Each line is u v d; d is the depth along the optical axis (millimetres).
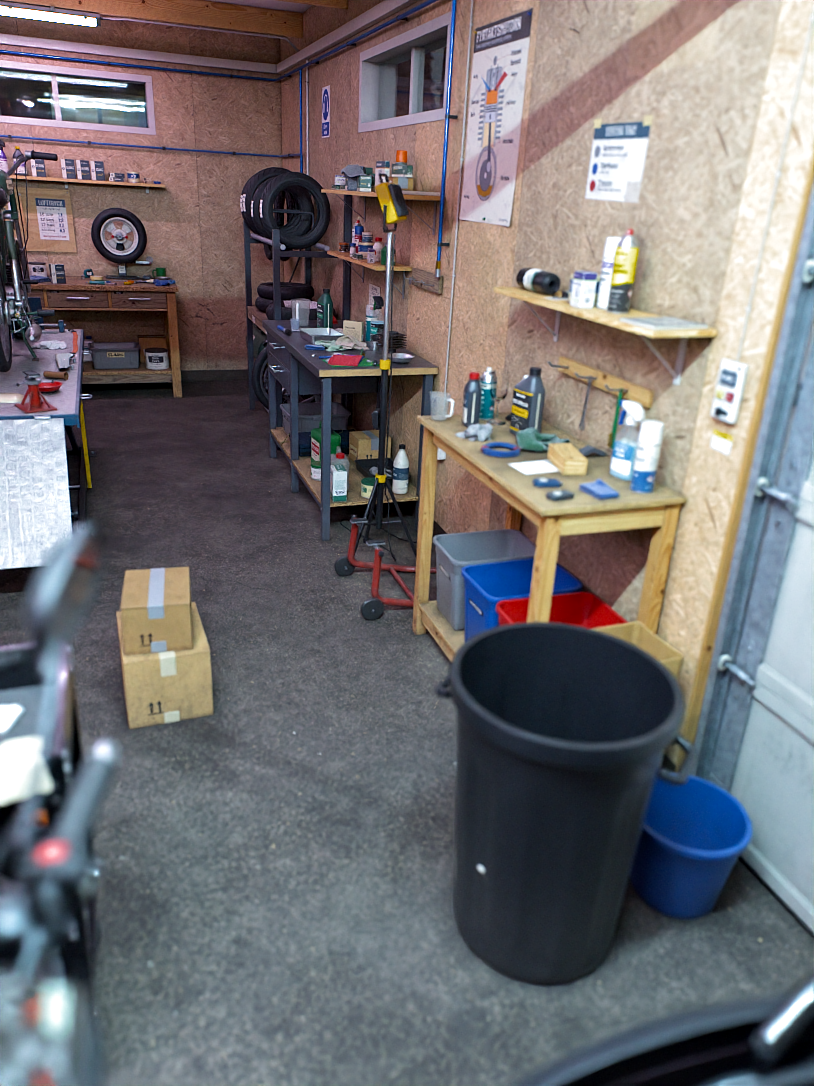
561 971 1863
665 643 2317
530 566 2998
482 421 2991
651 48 2316
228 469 5153
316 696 2900
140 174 6617
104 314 6921
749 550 2098
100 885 2095
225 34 6447
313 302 5699
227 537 4164
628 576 2627
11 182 4251
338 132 5273
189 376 7337
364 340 4596
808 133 1839
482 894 1863
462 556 3215
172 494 4697
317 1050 1726
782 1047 1006
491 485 2569
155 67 6336
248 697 2876
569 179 2760
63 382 4008
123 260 6569
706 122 2133
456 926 2025
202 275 7050
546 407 3033
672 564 2410
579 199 2713
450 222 3719
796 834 2067
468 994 1858
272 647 3193
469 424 2895
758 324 2017
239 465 5237
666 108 2274
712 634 2300
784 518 1982
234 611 3448
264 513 4492
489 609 2723
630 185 2449
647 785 1713
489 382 2957
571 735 2086
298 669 3056
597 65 2562
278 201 6333
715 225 2129
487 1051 1741
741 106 2017
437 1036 1765
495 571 2950
